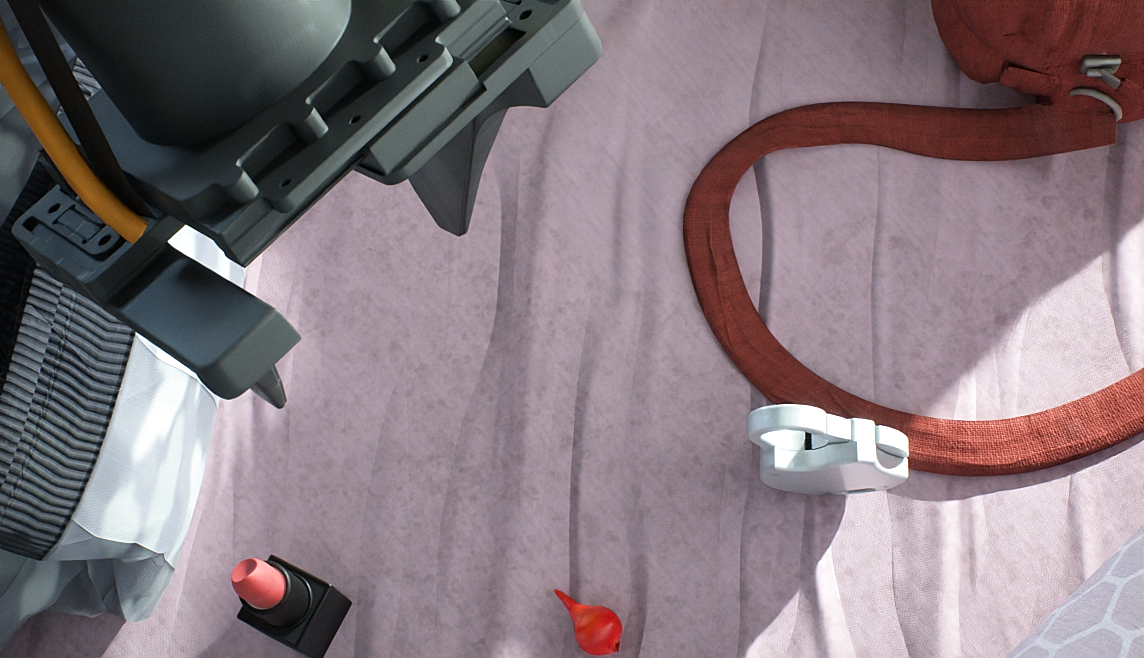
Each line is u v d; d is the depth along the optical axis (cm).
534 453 63.0
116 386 58.6
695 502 62.7
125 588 59.3
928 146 65.4
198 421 61.1
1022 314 63.9
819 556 62.0
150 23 39.2
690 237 65.1
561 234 65.1
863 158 65.7
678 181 65.9
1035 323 63.7
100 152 41.4
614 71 66.7
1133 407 62.5
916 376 63.5
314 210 66.5
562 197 65.4
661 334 64.4
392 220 66.0
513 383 64.2
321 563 63.0
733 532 62.4
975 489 62.3
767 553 62.2
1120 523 61.7
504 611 61.6
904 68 66.6
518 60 41.5
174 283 42.3
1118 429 62.3
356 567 62.9
